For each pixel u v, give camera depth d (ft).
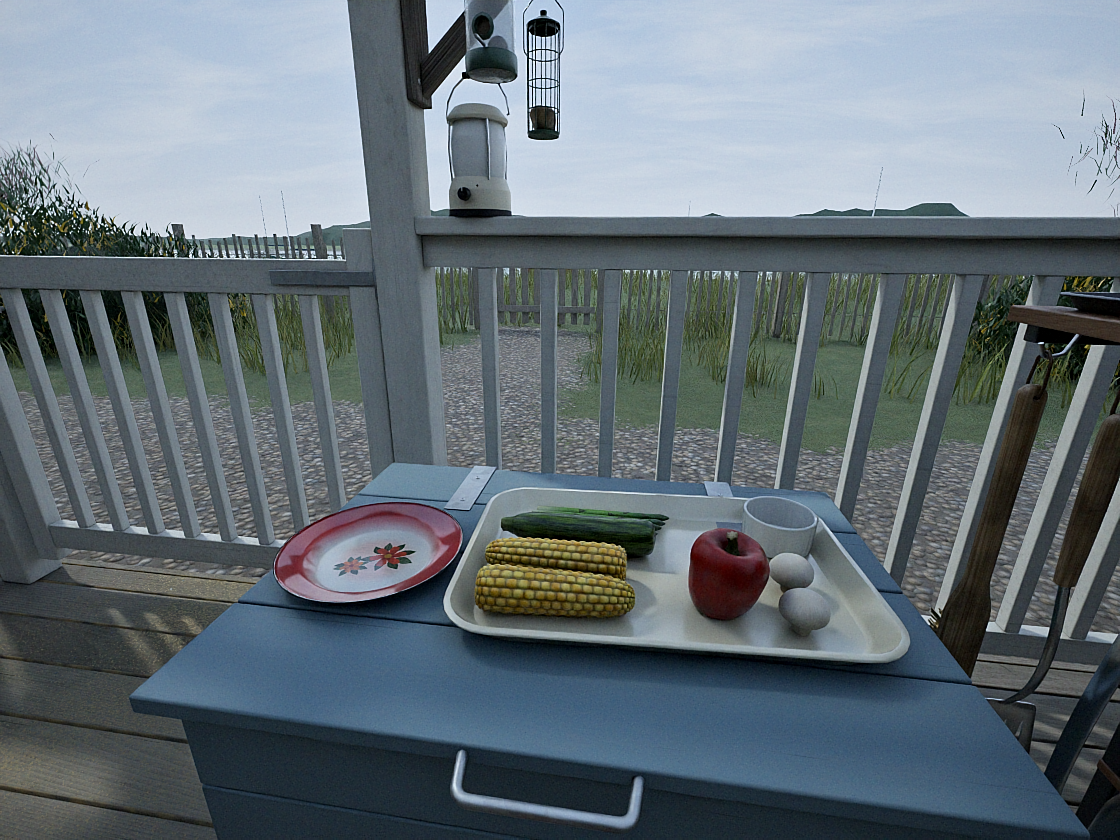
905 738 1.358
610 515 2.399
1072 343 1.677
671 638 1.690
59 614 4.272
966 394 10.376
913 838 1.318
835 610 1.827
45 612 4.293
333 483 3.933
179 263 3.522
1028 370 2.972
